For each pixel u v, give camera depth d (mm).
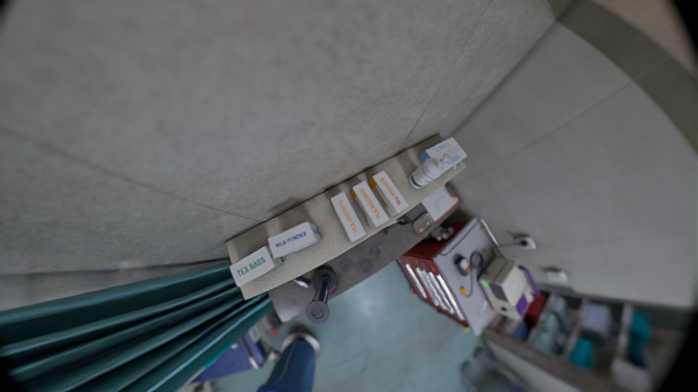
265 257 365
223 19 65
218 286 482
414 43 155
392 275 1528
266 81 125
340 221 460
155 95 74
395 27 127
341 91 185
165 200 161
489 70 313
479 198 849
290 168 289
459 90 347
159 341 179
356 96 207
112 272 185
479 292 678
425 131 525
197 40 66
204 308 417
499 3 116
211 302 438
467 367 1002
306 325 1296
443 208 979
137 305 224
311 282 794
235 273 341
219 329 386
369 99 226
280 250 302
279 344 1187
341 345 1214
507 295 508
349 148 344
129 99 62
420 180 480
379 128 330
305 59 125
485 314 617
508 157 580
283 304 734
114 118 61
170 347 225
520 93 411
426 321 1298
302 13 86
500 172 651
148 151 100
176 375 196
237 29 75
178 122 103
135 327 156
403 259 1277
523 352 650
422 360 1106
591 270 264
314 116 203
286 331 1255
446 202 997
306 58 124
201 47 71
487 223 840
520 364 636
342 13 97
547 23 183
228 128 144
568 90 247
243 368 574
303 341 1087
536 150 438
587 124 228
